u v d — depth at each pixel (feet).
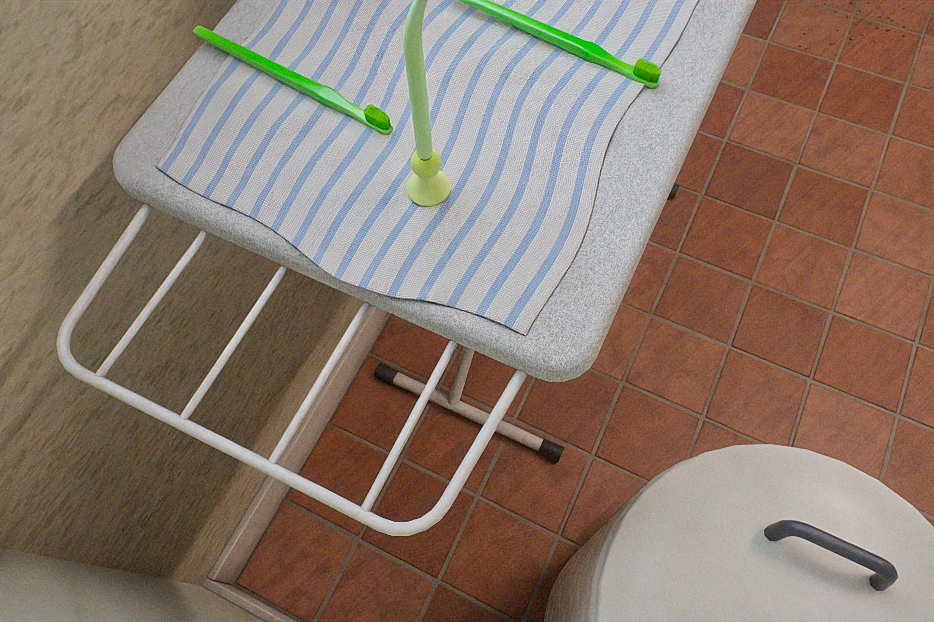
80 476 2.432
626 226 1.609
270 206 1.642
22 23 1.598
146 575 3.146
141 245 2.237
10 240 1.791
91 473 2.481
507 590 4.002
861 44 5.558
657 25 1.848
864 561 1.946
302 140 1.724
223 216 1.645
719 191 5.047
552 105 1.749
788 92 5.391
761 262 4.817
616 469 4.266
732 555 2.076
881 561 1.942
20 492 2.197
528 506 4.186
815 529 1.981
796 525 1.993
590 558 2.422
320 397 4.142
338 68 1.810
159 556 3.189
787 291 4.720
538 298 1.537
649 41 1.822
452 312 1.531
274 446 3.895
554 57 1.813
